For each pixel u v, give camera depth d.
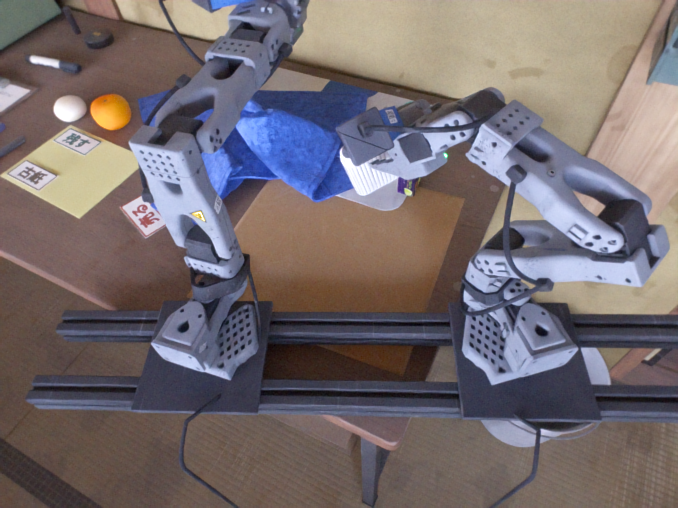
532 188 0.345
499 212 1.008
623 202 0.340
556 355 0.435
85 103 0.897
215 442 1.205
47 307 1.484
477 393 0.483
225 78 0.450
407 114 0.426
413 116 0.429
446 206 0.687
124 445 1.213
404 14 0.778
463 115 0.357
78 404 0.516
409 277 0.616
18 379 1.341
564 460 1.134
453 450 1.161
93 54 1.005
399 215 0.682
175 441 1.212
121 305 0.615
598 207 0.857
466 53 0.779
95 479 1.167
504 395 0.480
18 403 1.298
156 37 1.034
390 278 0.617
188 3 0.975
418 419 1.211
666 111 0.682
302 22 0.513
